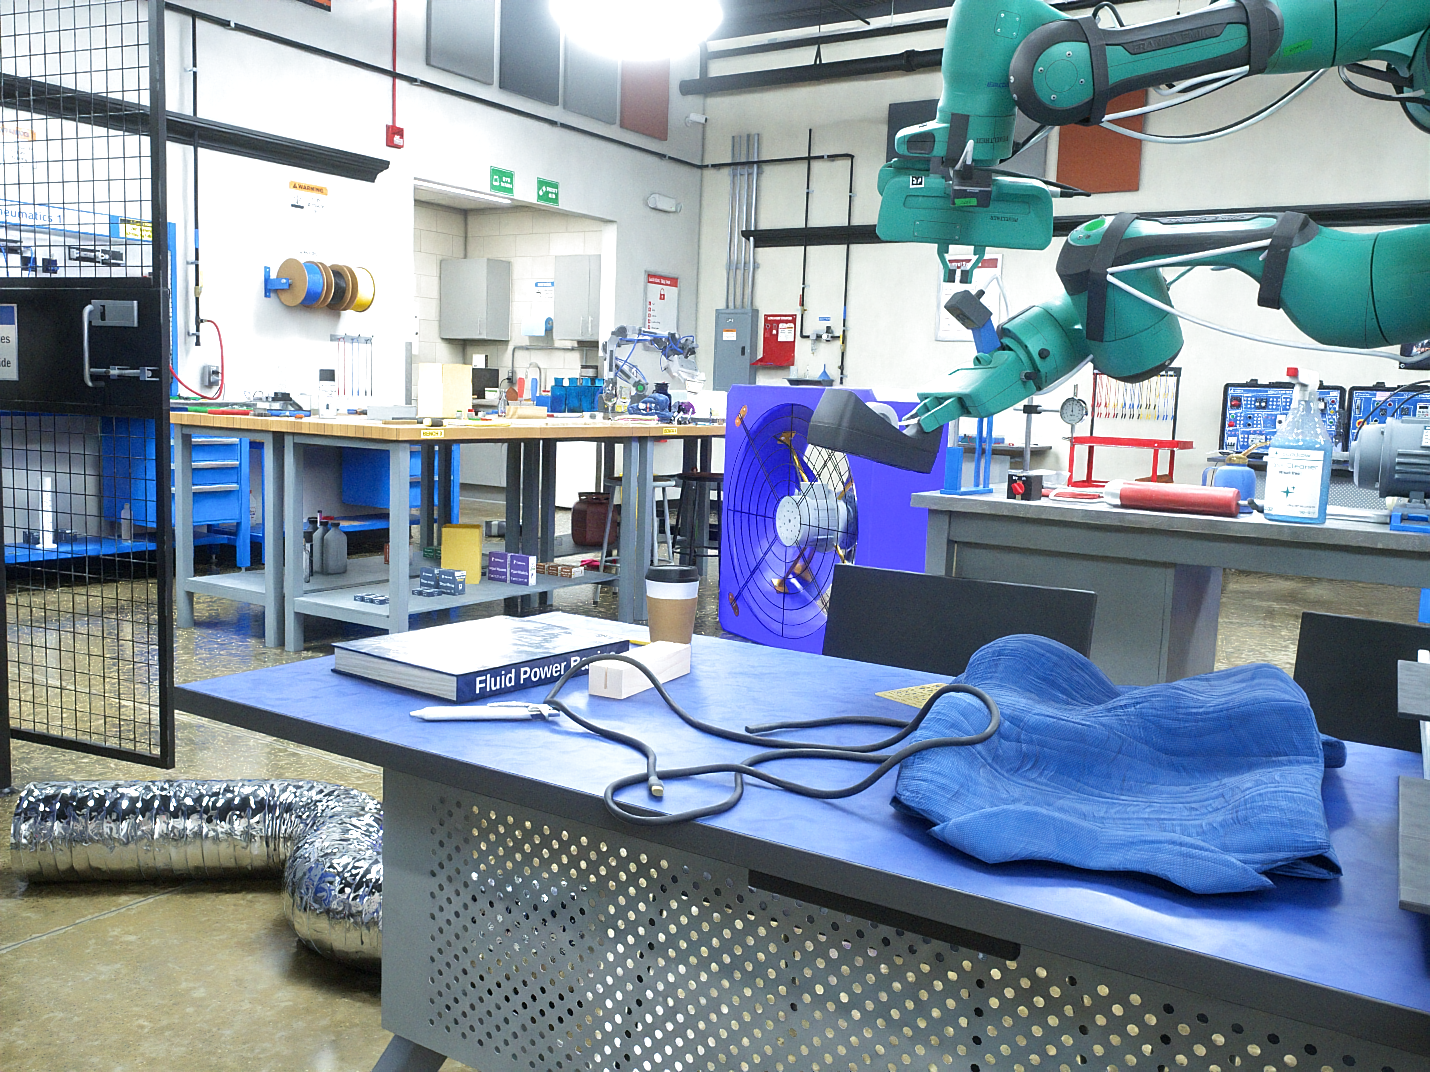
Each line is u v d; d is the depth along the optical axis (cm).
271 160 732.9
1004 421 970.9
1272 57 124.8
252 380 737.9
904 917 91.6
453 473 797.6
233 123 711.2
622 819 94.1
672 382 1096.2
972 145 132.9
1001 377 135.3
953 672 189.2
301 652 487.3
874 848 89.1
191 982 220.8
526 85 900.4
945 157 139.6
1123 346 134.8
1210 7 123.8
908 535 475.3
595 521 671.3
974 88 136.1
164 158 293.2
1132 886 83.8
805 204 1050.0
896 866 85.8
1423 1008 68.0
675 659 138.8
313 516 784.5
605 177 992.6
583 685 134.3
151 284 296.3
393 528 451.3
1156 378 906.3
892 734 119.4
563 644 140.6
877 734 119.2
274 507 487.9
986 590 188.2
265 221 734.9
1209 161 875.2
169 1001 213.9
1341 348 119.0
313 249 765.3
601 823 98.2
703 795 99.3
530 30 898.5
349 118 778.5
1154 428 909.9
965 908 81.8
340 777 337.0
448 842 127.0
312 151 747.8
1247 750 99.0
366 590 509.1
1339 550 234.4
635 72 1003.7
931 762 94.6
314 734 116.3
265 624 495.4
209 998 215.4
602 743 112.8
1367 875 87.4
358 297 762.3
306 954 233.1
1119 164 903.7
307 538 533.1
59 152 630.5
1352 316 118.3
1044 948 79.1
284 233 746.7
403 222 823.0
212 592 513.2
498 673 128.6
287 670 136.2
